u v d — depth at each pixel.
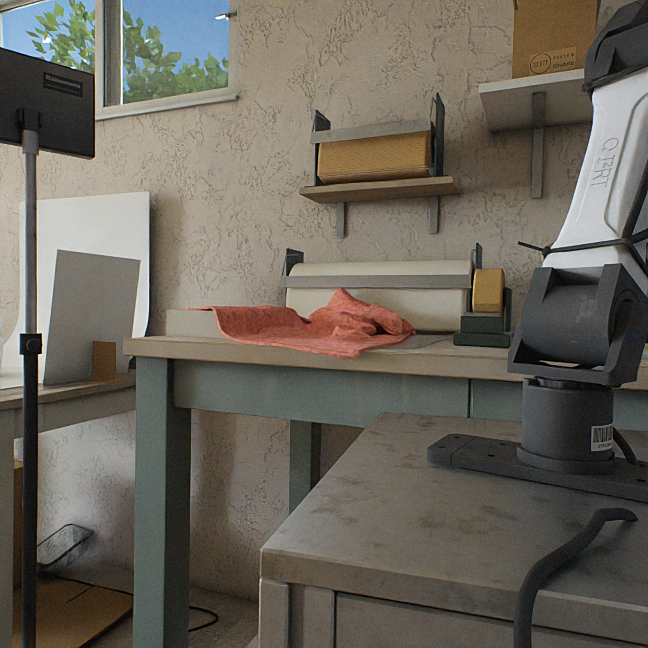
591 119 1.269
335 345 0.753
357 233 1.519
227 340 0.883
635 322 0.370
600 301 0.369
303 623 0.261
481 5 1.375
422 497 0.340
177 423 0.920
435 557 0.259
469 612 0.239
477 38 1.380
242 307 0.967
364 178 1.378
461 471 0.396
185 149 1.743
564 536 0.286
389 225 1.482
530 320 0.405
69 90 1.033
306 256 1.583
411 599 0.245
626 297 0.378
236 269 1.678
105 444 1.905
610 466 0.366
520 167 1.346
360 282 1.250
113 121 1.858
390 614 0.250
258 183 1.641
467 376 0.675
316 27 1.554
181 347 0.848
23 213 1.971
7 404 1.154
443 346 0.835
